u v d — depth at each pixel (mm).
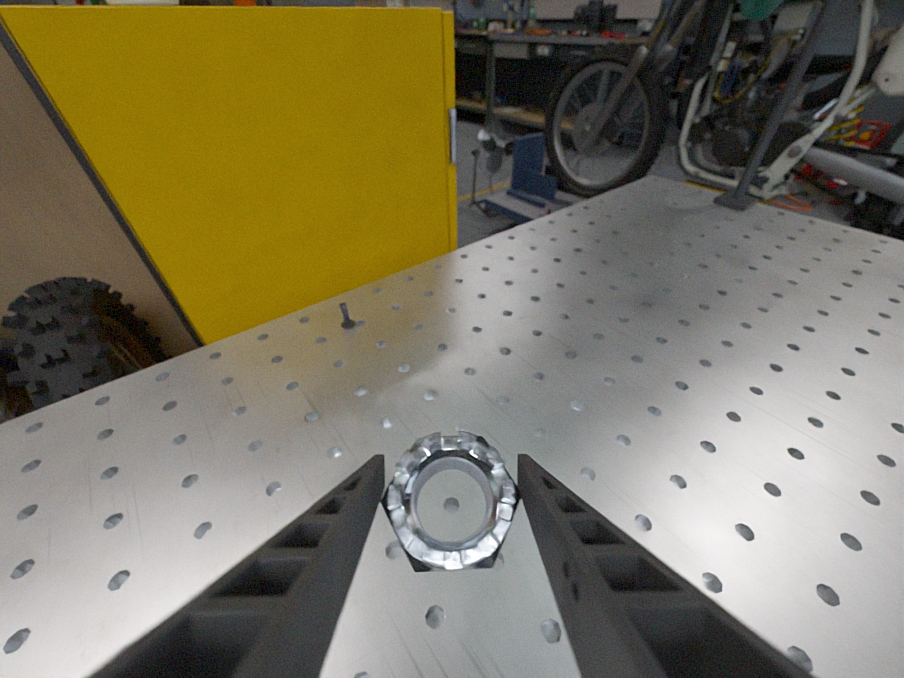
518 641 222
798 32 1177
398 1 3105
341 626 228
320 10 429
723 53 1355
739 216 687
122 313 890
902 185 1130
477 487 295
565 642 222
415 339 432
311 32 434
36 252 874
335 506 109
